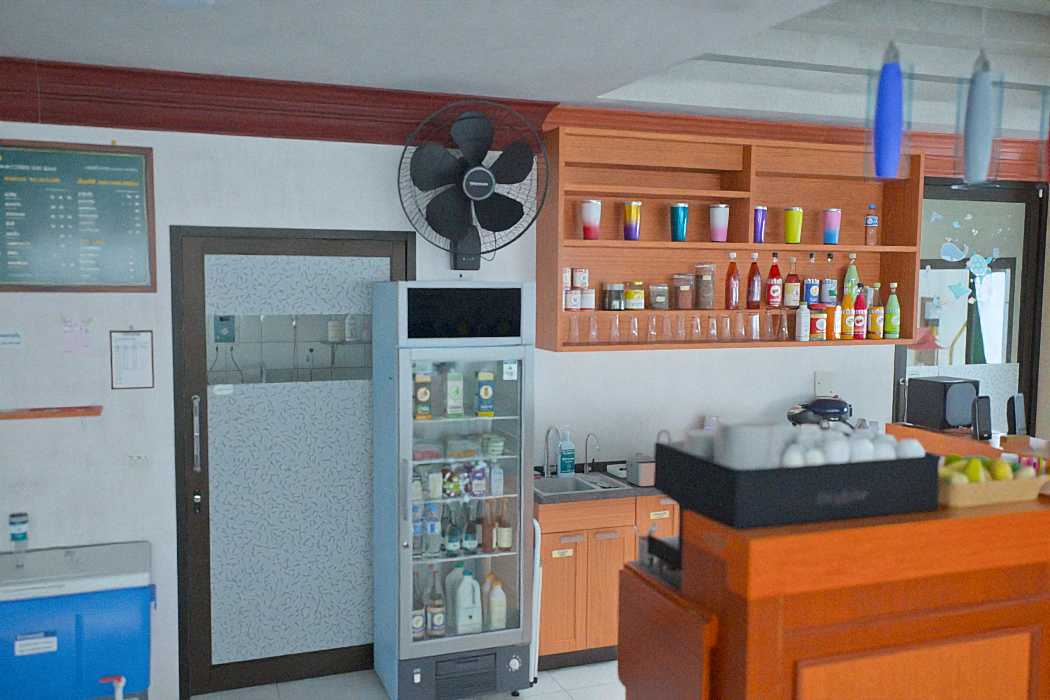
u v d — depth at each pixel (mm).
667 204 4875
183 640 4118
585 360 4792
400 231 4308
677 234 4718
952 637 2956
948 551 2889
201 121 3964
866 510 2928
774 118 4880
